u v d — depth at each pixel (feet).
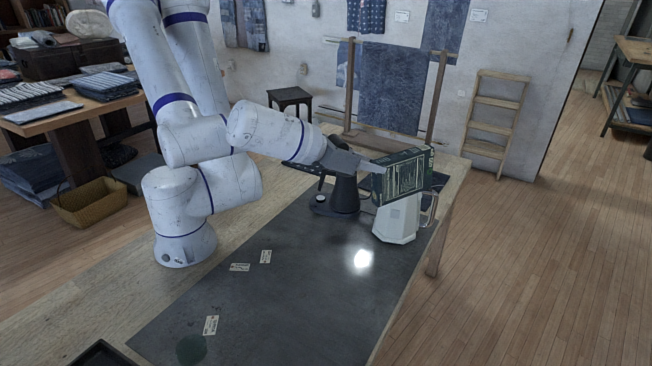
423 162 3.312
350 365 2.890
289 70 13.060
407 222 4.004
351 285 3.600
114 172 9.488
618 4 20.946
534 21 8.822
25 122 6.572
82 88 7.827
